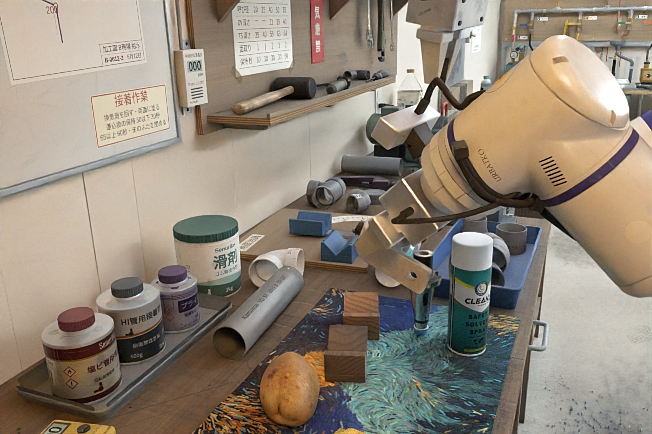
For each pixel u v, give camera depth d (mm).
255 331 949
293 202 1746
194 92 1201
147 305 909
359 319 964
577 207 506
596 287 3088
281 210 1625
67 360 799
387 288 1173
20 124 861
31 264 916
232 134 1411
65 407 802
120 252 1096
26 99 866
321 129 1896
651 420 2069
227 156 1400
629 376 2323
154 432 774
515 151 509
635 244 496
